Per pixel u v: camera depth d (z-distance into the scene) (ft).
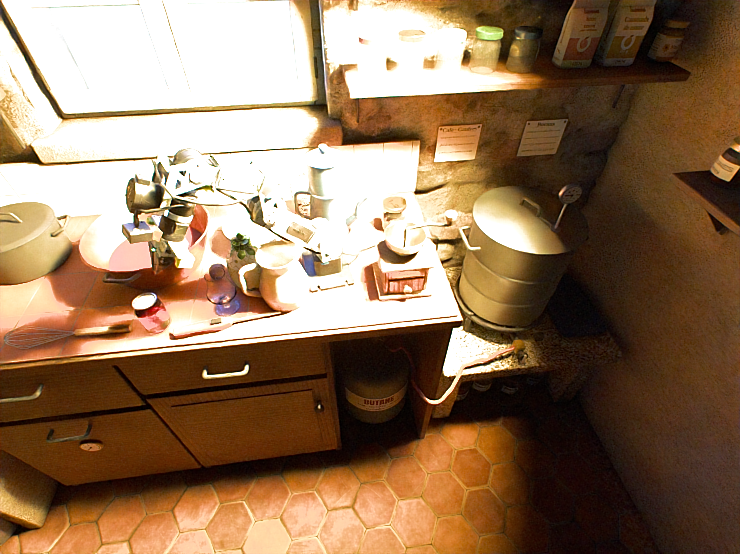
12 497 4.422
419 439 5.590
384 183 4.669
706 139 3.684
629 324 4.887
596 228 5.274
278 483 5.181
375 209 4.544
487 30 3.370
